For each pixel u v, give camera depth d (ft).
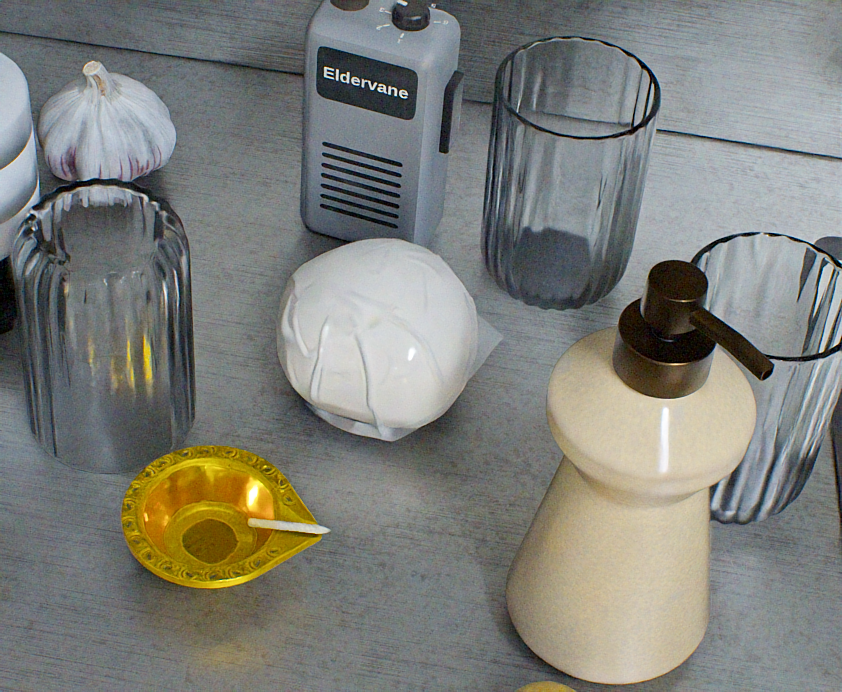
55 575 2.382
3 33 3.097
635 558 2.157
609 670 2.259
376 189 2.701
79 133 2.768
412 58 2.529
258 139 2.955
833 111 2.942
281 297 2.640
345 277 2.492
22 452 2.512
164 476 2.400
